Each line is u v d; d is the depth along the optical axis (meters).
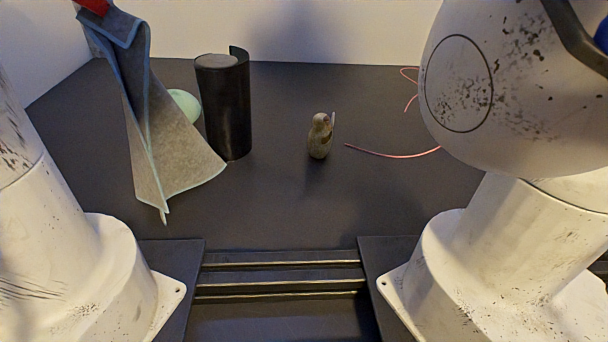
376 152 0.579
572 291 0.235
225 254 0.337
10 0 0.596
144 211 0.432
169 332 0.266
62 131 0.573
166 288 0.291
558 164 0.089
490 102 0.089
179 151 0.417
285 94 0.751
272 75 0.838
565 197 0.163
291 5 0.831
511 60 0.079
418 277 0.261
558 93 0.073
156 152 0.388
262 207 0.451
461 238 0.237
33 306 0.186
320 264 0.340
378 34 0.895
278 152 0.561
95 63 0.833
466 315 0.216
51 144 0.540
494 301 0.221
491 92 0.087
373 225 0.436
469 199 0.491
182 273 0.310
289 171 0.520
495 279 0.215
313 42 0.897
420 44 0.922
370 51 0.925
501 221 0.197
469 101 0.095
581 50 0.057
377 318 0.286
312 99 0.738
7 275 0.166
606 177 0.152
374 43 0.911
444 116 0.108
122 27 0.285
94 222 0.260
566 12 0.059
